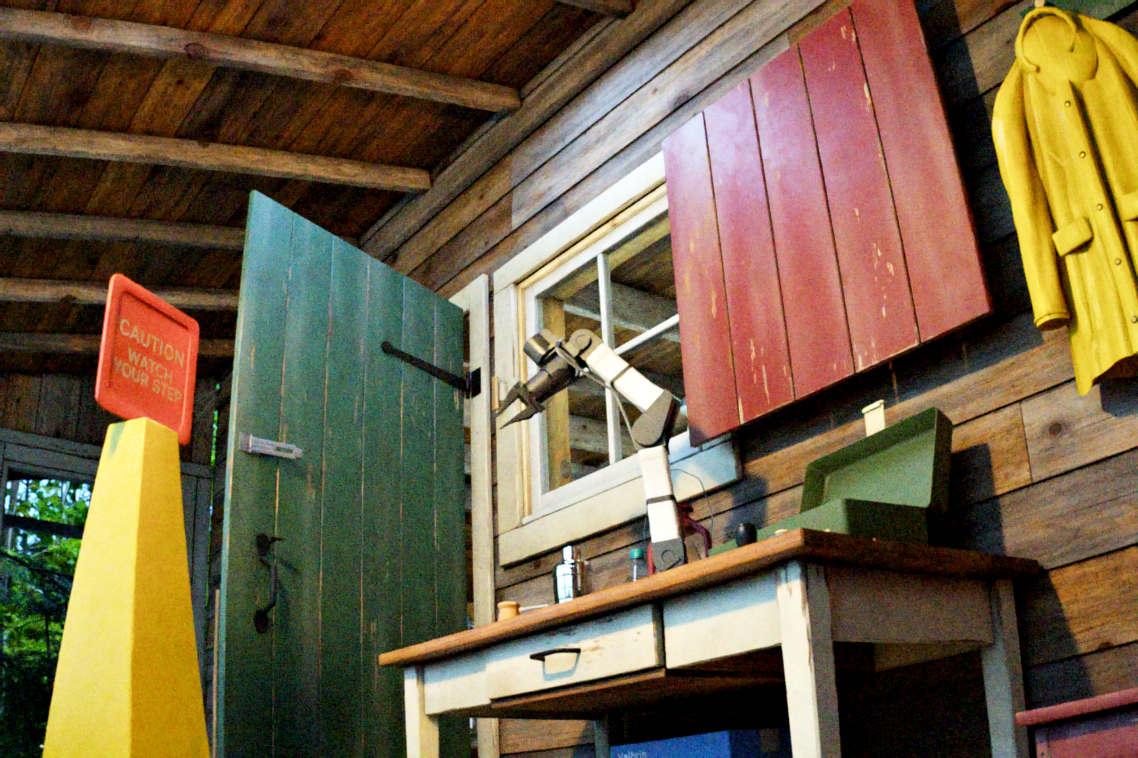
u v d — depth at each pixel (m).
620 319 4.105
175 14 2.926
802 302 2.319
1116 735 1.258
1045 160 1.867
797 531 1.496
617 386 2.341
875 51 2.262
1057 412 1.904
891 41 2.227
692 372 2.573
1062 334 1.923
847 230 2.247
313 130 3.733
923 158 2.106
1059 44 1.848
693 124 2.747
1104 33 1.791
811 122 2.393
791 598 1.533
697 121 2.735
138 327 1.907
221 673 2.432
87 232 3.880
